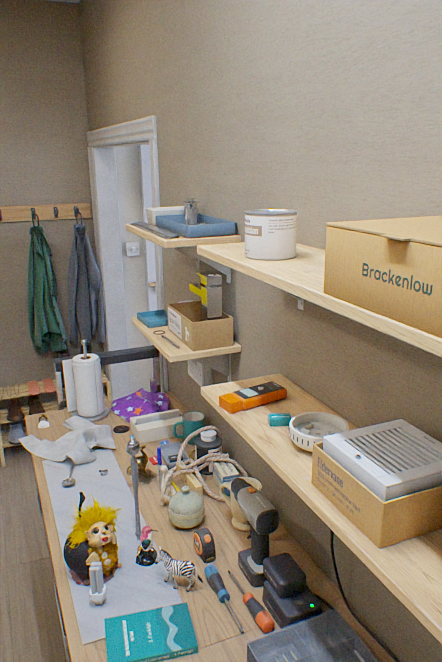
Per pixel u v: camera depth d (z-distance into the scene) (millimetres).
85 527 1317
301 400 1267
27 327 3542
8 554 2689
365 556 778
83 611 1238
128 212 3591
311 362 1280
